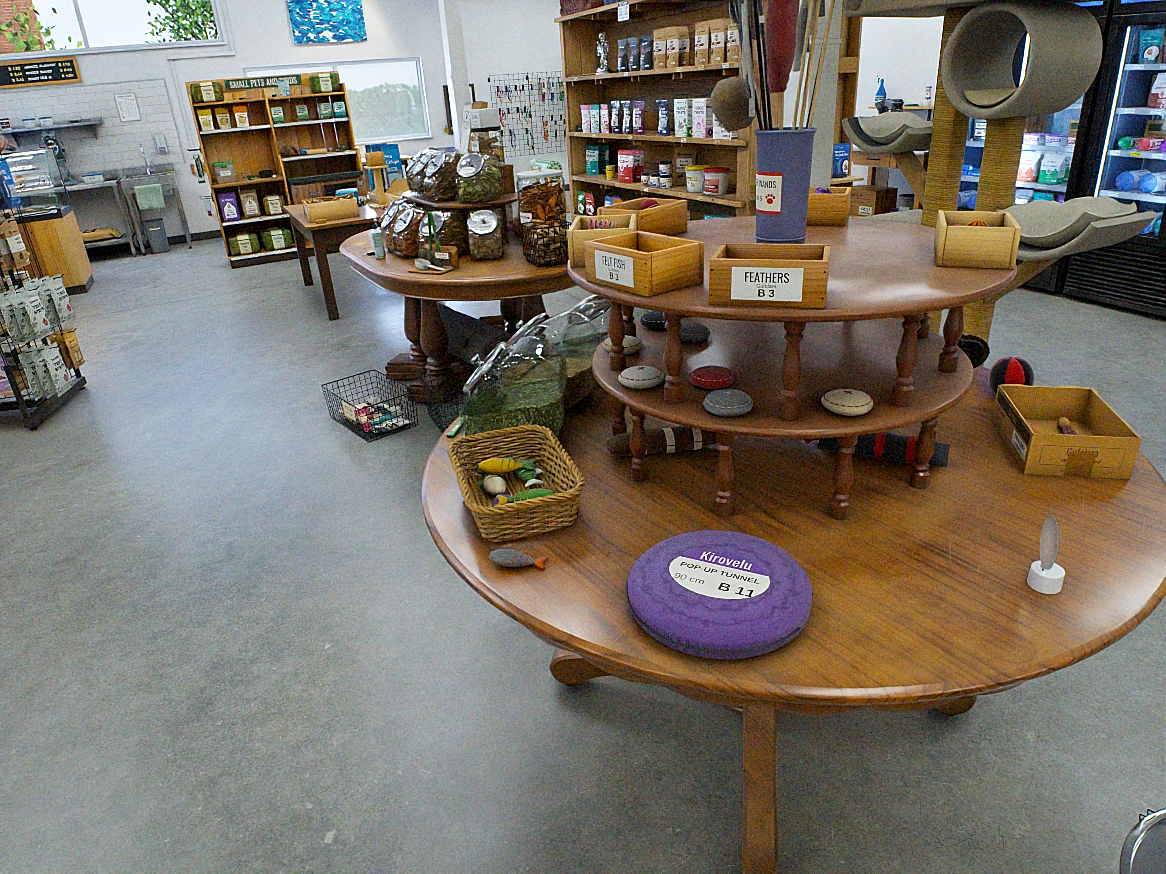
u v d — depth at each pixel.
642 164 5.693
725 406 1.209
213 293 6.636
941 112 2.920
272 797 1.713
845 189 1.671
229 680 2.082
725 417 1.223
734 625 0.976
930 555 1.171
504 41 10.408
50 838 1.626
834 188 1.679
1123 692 1.834
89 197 8.860
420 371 4.152
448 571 2.512
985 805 1.580
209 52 8.869
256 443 3.566
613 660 1.011
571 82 6.181
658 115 5.699
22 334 3.776
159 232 8.843
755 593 1.031
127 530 2.879
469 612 2.306
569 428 1.693
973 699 1.760
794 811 1.605
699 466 1.490
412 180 3.874
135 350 5.152
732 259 1.055
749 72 1.227
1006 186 2.797
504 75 10.589
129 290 7.033
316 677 2.077
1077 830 1.505
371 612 2.333
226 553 2.690
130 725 1.939
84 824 1.659
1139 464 1.388
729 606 1.010
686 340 1.565
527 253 3.323
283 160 7.596
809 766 1.710
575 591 1.145
